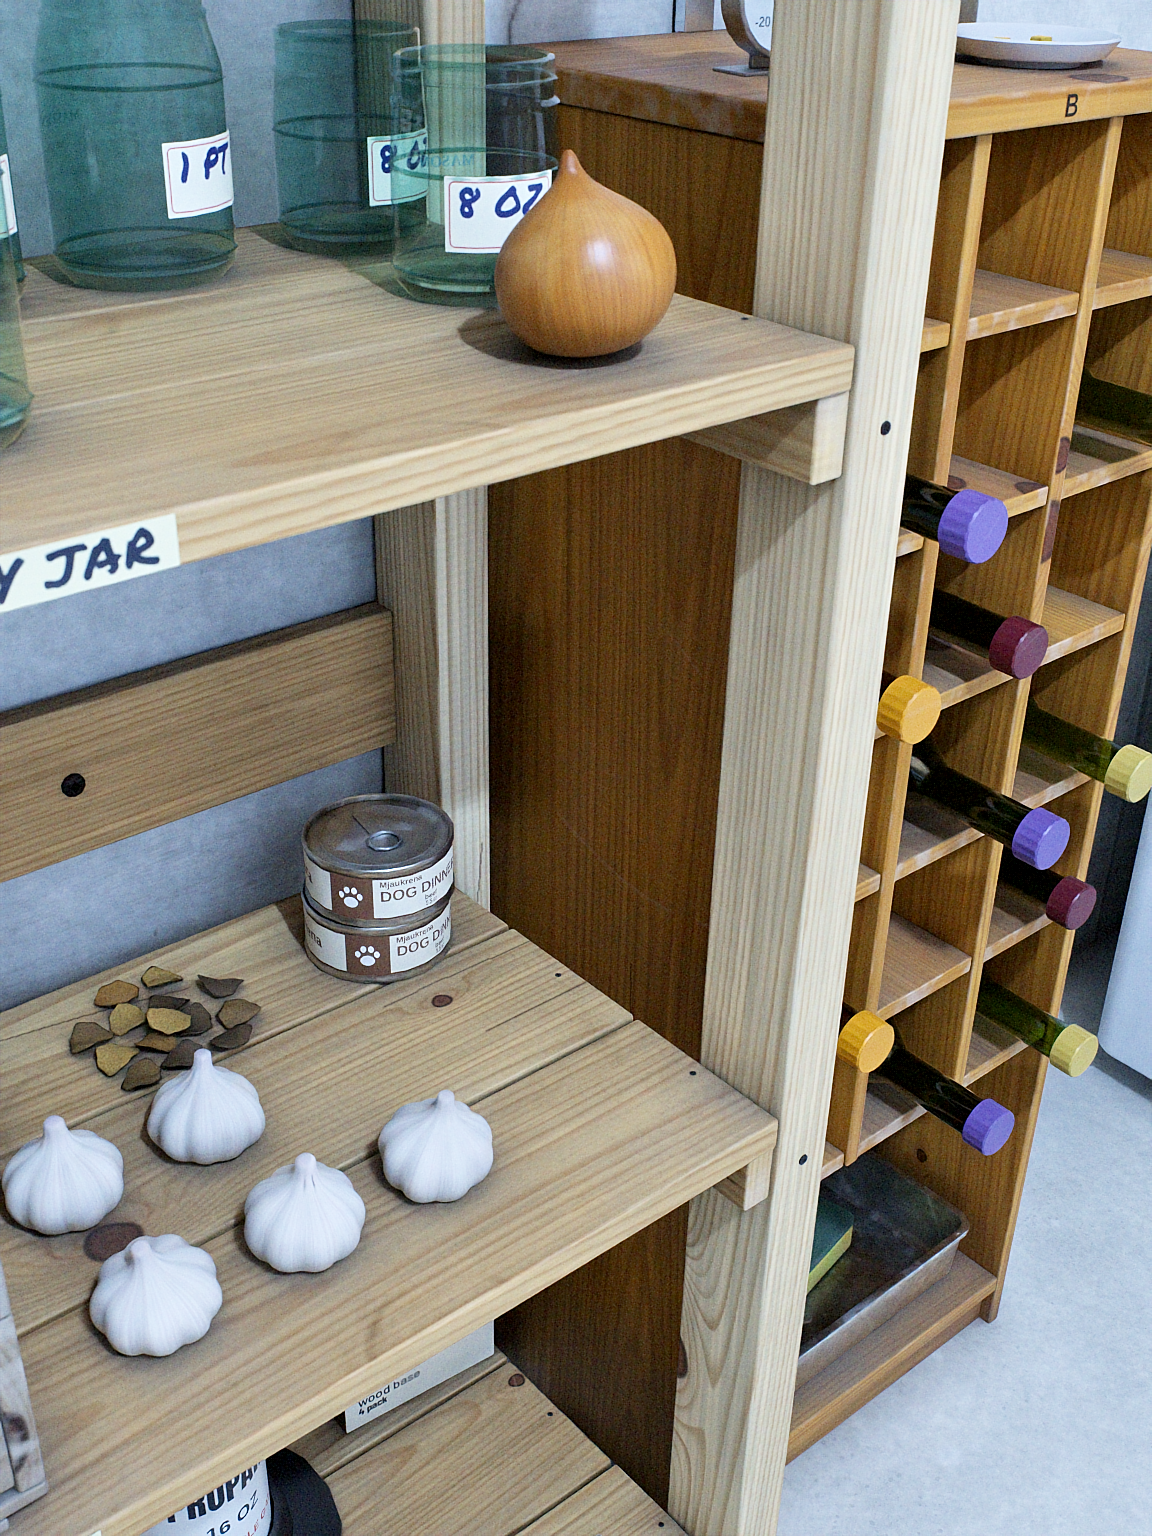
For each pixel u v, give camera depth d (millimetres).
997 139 928
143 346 654
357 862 942
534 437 583
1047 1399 1335
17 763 889
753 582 766
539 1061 908
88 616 909
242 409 587
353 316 698
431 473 560
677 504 891
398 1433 1140
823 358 664
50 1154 782
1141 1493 1260
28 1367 722
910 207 661
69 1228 784
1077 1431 1308
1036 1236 1490
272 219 888
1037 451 971
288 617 995
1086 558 1098
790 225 685
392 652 1027
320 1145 847
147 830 961
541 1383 1328
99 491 514
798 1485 1262
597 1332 1233
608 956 1071
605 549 949
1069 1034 1163
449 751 1027
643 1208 819
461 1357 1180
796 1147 891
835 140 655
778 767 792
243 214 876
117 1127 856
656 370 637
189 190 710
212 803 983
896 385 698
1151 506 1052
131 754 933
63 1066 896
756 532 755
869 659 762
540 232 611
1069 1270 1455
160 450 548
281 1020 934
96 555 491
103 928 995
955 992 1156
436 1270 776
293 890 1081
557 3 949
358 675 1017
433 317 699
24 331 670
